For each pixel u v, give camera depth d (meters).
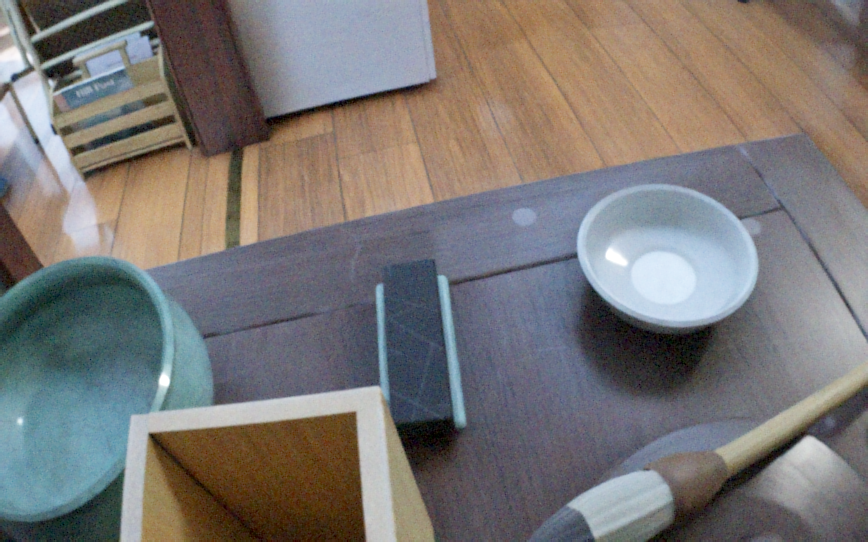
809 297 0.291
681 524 0.200
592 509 0.174
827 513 0.192
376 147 1.603
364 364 0.294
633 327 0.293
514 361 0.288
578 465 0.252
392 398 0.253
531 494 0.246
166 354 0.232
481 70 1.788
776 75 1.698
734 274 0.287
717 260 0.298
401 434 0.251
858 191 1.365
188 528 0.163
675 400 0.266
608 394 0.272
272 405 0.157
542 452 0.258
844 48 1.805
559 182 0.359
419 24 1.584
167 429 0.154
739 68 1.727
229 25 1.398
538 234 0.335
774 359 0.272
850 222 0.320
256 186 1.556
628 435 0.258
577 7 2.006
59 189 1.670
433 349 0.266
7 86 1.645
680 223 0.314
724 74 1.708
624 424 0.262
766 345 0.277
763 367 0.270
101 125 1.553
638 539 0.174
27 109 2.056
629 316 0.267
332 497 0.194
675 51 1.797
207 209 1.522
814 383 0.260
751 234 0.322
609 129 1.572
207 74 1.479
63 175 1.713
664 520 0.177
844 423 0.244
